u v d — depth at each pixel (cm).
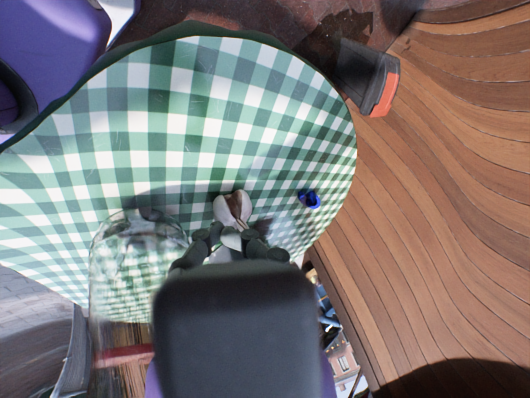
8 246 13.5
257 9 87.2
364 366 114.0
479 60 84.5
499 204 72.2
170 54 11.4
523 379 65.4
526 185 69.1
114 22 47.3
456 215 86.9
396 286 113.0
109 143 13.4
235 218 23.1
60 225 15.0
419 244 106.0
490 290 70.4
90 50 16.4
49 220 13.8
